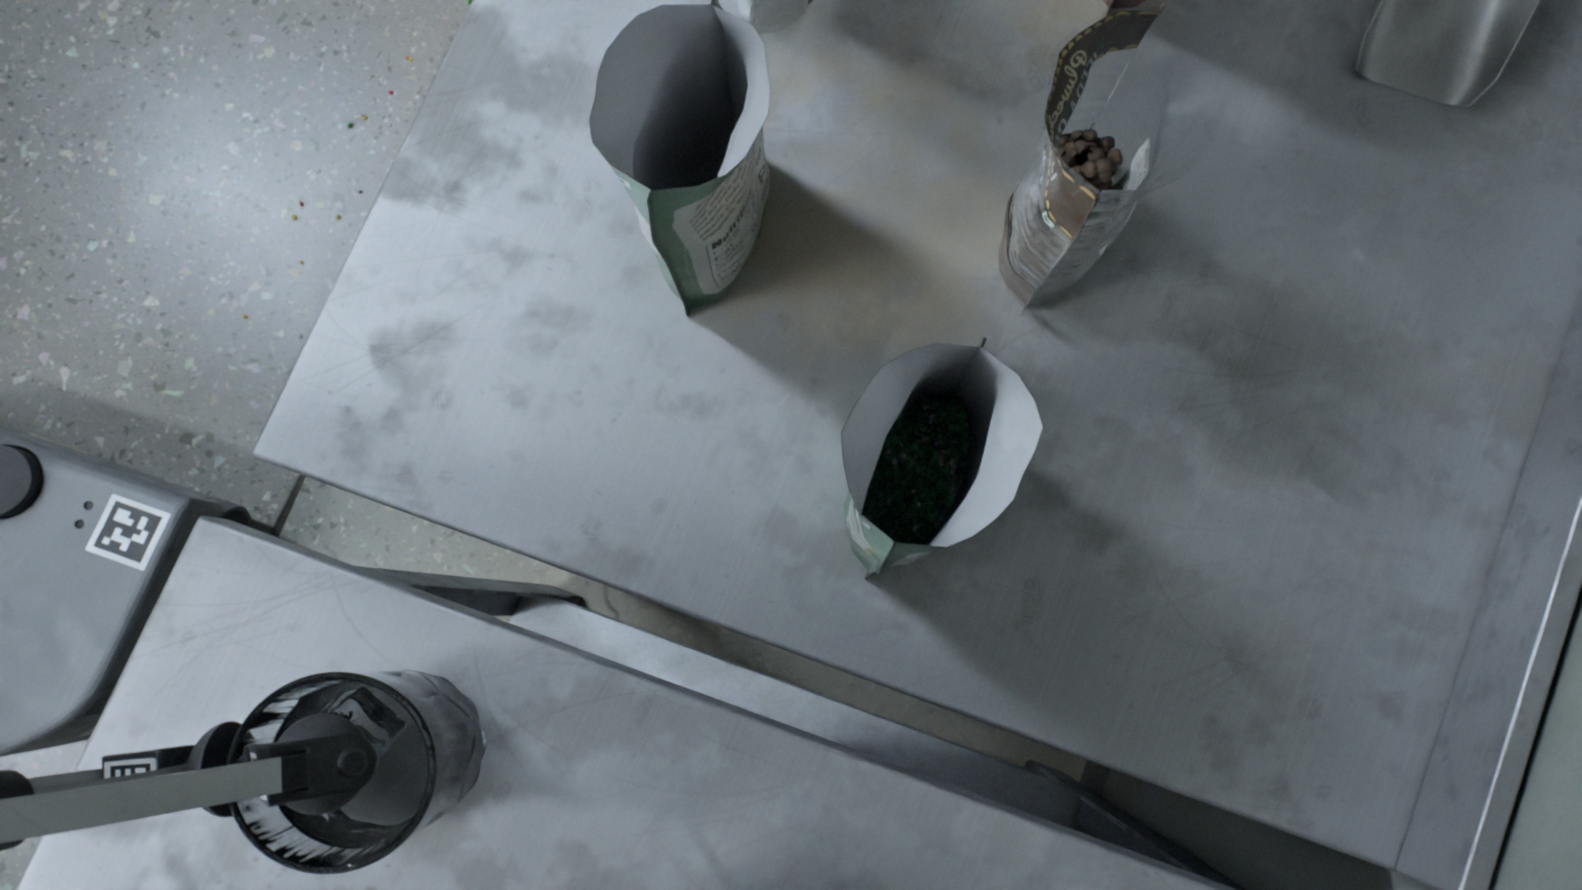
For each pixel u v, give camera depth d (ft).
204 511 4.064
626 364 2.124
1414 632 2.039
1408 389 2.107
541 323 2.138
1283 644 2.038
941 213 2.162
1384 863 1.980
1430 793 1.960
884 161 2.182
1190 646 2.038
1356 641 2.038
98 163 4.684
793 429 2.103
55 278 4.609
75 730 3.971
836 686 4.341
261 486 4.474
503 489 2.090
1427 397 2.105
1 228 4.643
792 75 2.211
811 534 2.073
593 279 2.150
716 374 2.120
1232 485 2.082
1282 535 2.068
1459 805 1.869
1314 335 2.124
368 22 4.772
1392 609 2.046
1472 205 2.161
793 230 2.162
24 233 4.640
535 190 2.178
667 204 1.631
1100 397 2.109
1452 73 2.198
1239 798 1.997
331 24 4.771
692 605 2.055
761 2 2.234
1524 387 2.107
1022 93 2.202
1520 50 2.209
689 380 2.119
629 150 1.691
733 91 1.925
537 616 3.965
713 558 2.068
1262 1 2.228
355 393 2.119
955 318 2.134
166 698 1.972
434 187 2.180
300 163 4.678
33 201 4.660
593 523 2.079
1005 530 2.072
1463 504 2.074
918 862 1.922
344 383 2.122
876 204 2.169
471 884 1.921
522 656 1.979
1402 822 1.989
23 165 4.685
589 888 1.919
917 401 1.921
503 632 1.985
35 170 4.681
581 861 1.926
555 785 1.945
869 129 2.192
